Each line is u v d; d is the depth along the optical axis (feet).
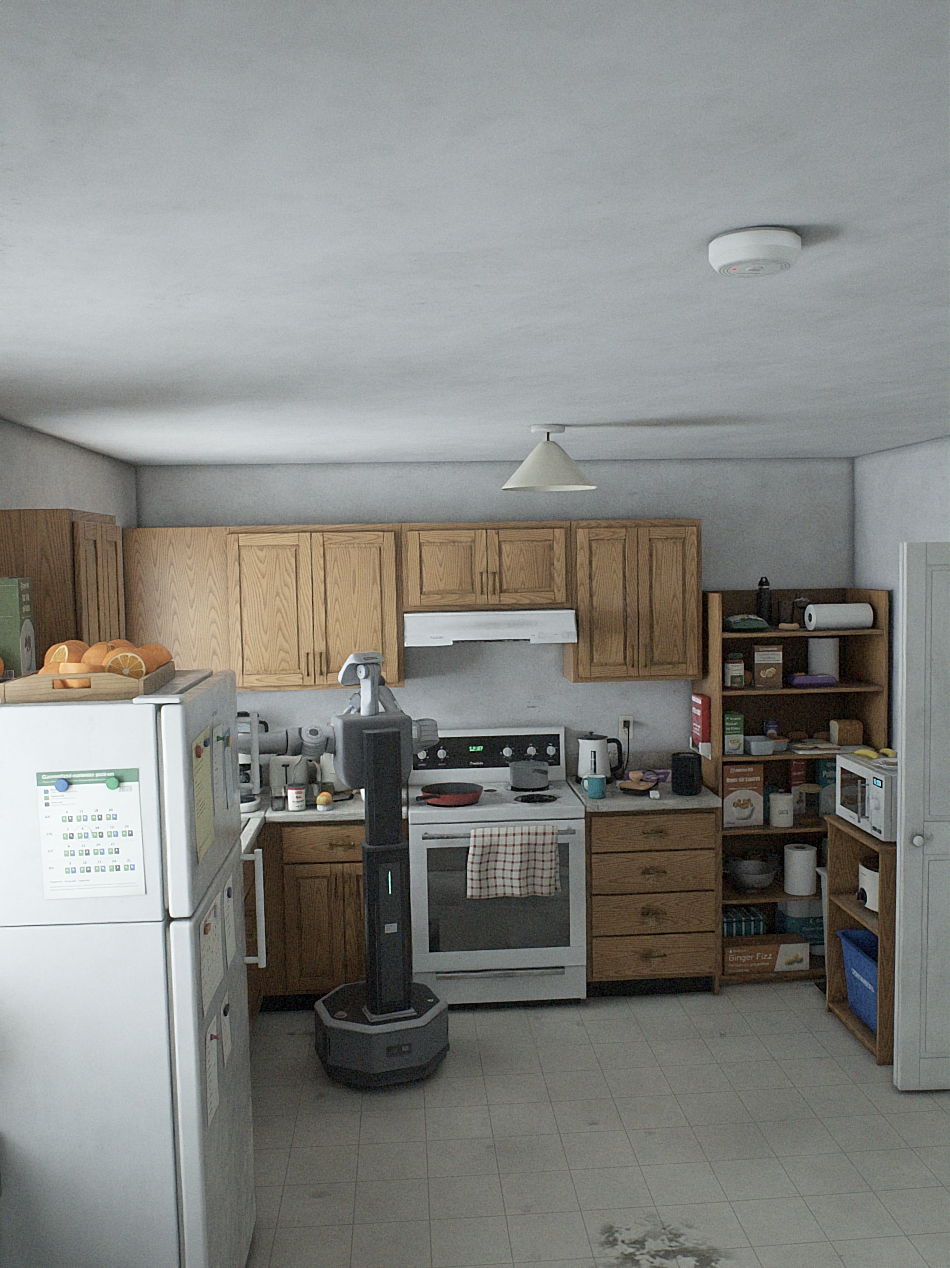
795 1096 13.145
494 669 17.567
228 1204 9.072
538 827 15.401
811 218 4.979
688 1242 10.364
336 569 16.234
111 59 3.268
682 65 3.389
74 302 6.318
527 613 16.088
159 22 3.050
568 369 8.948
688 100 3.655
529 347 7.977
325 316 6.834
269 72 3.386
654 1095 13.255
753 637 17.779
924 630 12.744
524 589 16.470
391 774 13.485
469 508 17.374
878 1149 11.914
